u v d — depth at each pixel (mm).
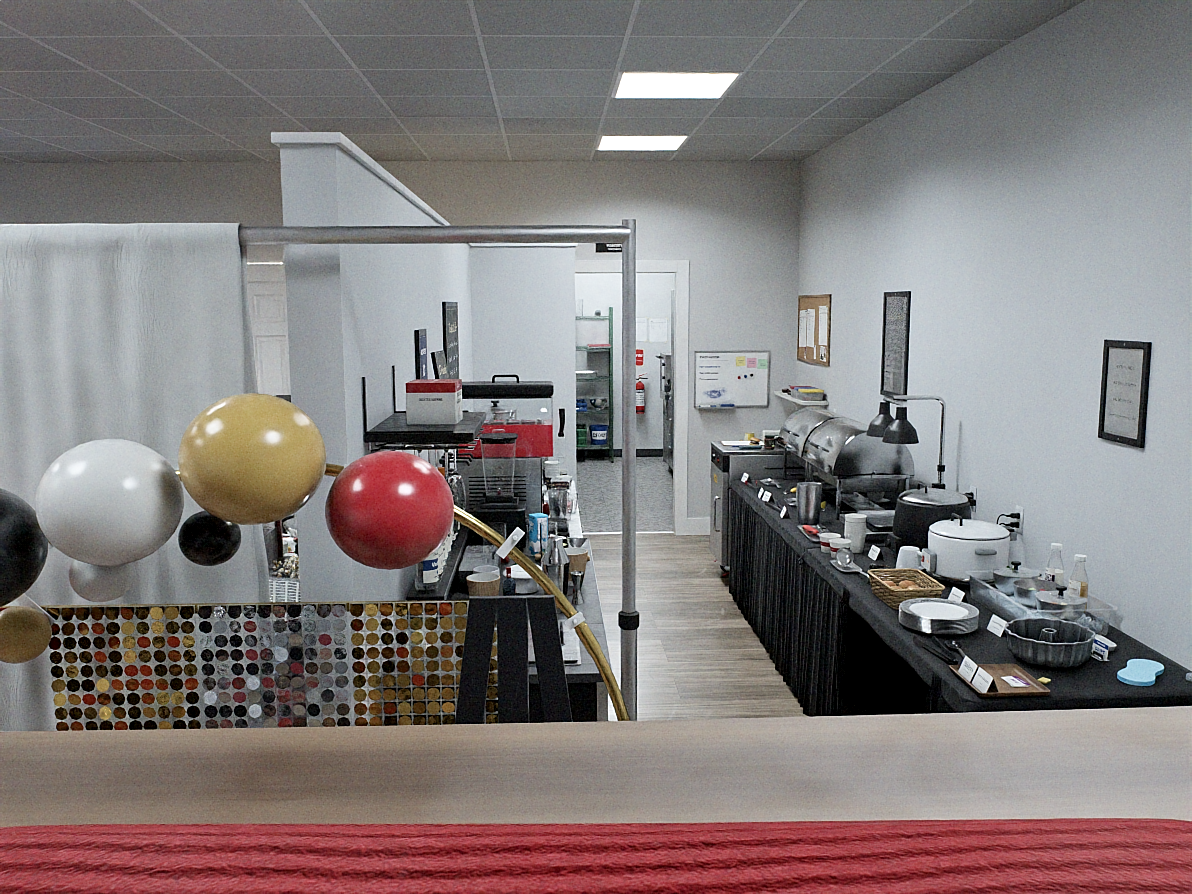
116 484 1704
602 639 2859
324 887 107
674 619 6045
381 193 2801
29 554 1776
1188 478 3119
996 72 4422
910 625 3442
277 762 197
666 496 9932
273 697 2078
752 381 8097
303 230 2123
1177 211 3155
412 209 3447
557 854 112
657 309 12288
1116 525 3526
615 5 3746
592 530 8450
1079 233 3749
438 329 4232
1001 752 199
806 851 109
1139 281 3368
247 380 2203
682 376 8062
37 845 115
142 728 2253
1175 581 3190
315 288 2236
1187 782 185
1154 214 3277
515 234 2140
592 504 9553
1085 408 3725
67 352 2124
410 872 110
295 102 5482
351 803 180
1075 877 99
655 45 4330
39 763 196
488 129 6380
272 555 3825
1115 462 3528
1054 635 3128
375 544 1736
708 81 4978
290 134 2173
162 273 2119
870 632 5779
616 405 12435
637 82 4995
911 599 3608
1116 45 3478
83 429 2153
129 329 2132
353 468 1778
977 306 4661
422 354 3551
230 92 5206
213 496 1696
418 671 2082
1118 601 3517
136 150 7081
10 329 2116
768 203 7914
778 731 210
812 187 7539
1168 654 3229
